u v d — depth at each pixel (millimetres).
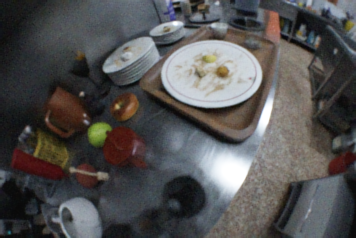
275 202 653
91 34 326
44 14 138
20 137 183
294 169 715
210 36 403
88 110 346
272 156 853
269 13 516
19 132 199
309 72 1082
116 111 314
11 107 154
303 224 251
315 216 213
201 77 284
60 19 197
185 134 261
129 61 349
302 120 877
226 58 304
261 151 909
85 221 140
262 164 854
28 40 137
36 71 212
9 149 156
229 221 708
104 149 230
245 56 276
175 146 253
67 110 264
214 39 385
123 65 330
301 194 449
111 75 355
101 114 369
